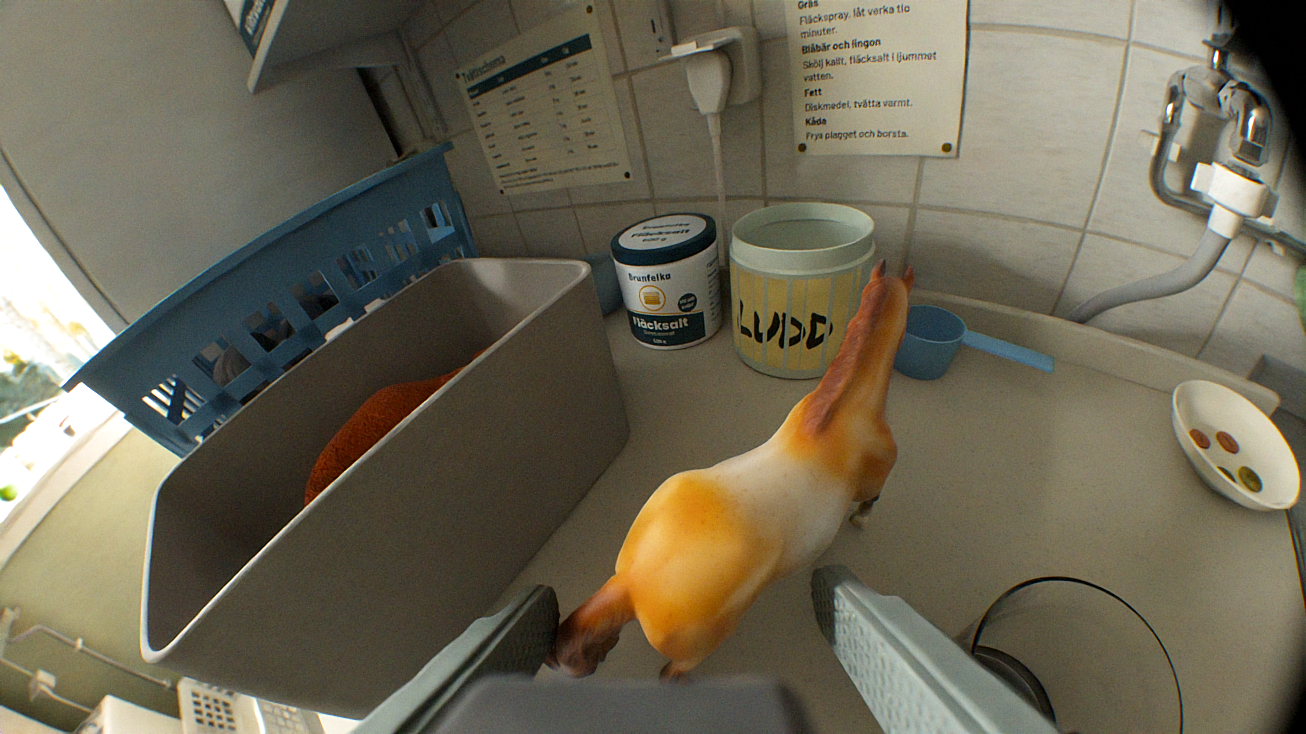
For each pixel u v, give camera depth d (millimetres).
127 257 416
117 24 273
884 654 74
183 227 466
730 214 432
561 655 137
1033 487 193
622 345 427
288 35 327
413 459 169
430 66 522
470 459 195
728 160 388
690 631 111
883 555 202
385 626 183
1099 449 187
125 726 681
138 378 203
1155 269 180
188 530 204
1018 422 225
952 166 259
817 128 310
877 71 246
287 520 285
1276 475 93
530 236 681
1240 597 87
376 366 312
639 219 517
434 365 353
